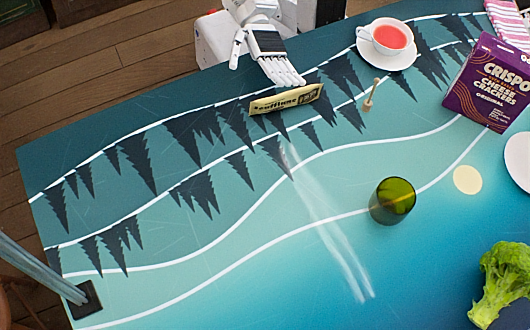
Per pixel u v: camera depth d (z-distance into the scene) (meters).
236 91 1.043
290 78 0.991
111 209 0.898
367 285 0.863
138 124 0.989
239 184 0.941
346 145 0.998
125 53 2.037
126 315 0.807
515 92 0.909
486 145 1.023
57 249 0.852
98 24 2.111
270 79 1.064
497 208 0.952
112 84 1.956
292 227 0.907
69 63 1.997
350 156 0.986
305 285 0.856
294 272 0.867
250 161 0.966
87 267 0.841
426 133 1.026
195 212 0.908
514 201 0.962
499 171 0.994
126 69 1.996
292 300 0.842
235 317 0.821
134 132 0.980
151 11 2.162
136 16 2.143
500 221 0.938
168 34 2.100
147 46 2.061
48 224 0.873
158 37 2.089
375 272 0.875
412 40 1.065
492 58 0.874
